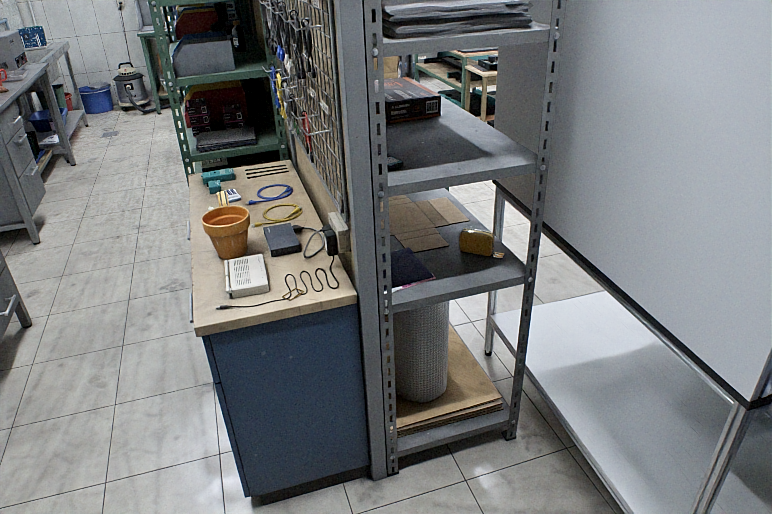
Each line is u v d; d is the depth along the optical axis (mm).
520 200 1844
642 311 1328
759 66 906
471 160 1514
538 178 1509
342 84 1242
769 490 1542
